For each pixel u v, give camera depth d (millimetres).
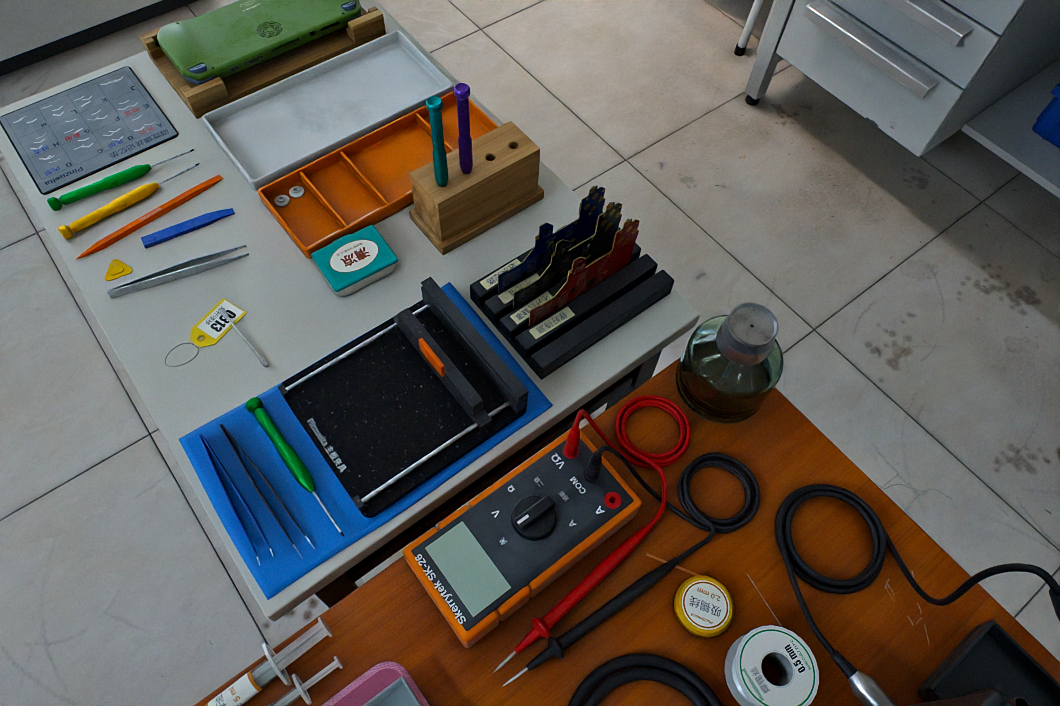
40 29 1799
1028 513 1355
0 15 1725
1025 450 1418
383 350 614
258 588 525
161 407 593
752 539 553
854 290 1598
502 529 518
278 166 725
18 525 1289
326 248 656
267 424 575
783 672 498
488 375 596
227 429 583
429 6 2045
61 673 1173
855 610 529
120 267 659
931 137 1524
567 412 613
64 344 1474
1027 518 1350
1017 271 1637
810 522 561
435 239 673
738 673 480
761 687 476
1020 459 1409
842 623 525
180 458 572
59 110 755
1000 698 397
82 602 1228
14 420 1388
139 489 1328
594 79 1915
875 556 542
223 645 1201
